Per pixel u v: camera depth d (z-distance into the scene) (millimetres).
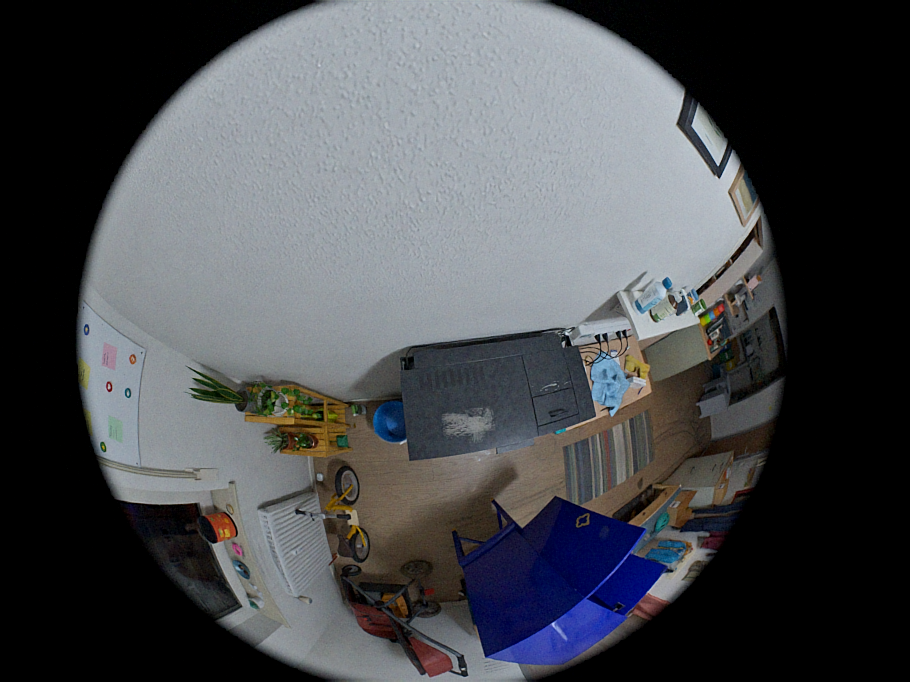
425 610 762
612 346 995
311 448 1006
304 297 394
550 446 1467
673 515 551
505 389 599
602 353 955
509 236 323
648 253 342
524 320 638
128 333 188
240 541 427
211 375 659
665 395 1535
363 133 152
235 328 436
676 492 721
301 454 1042
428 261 363
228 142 91
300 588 484
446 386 605
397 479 1400
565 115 123
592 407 564
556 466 1395
